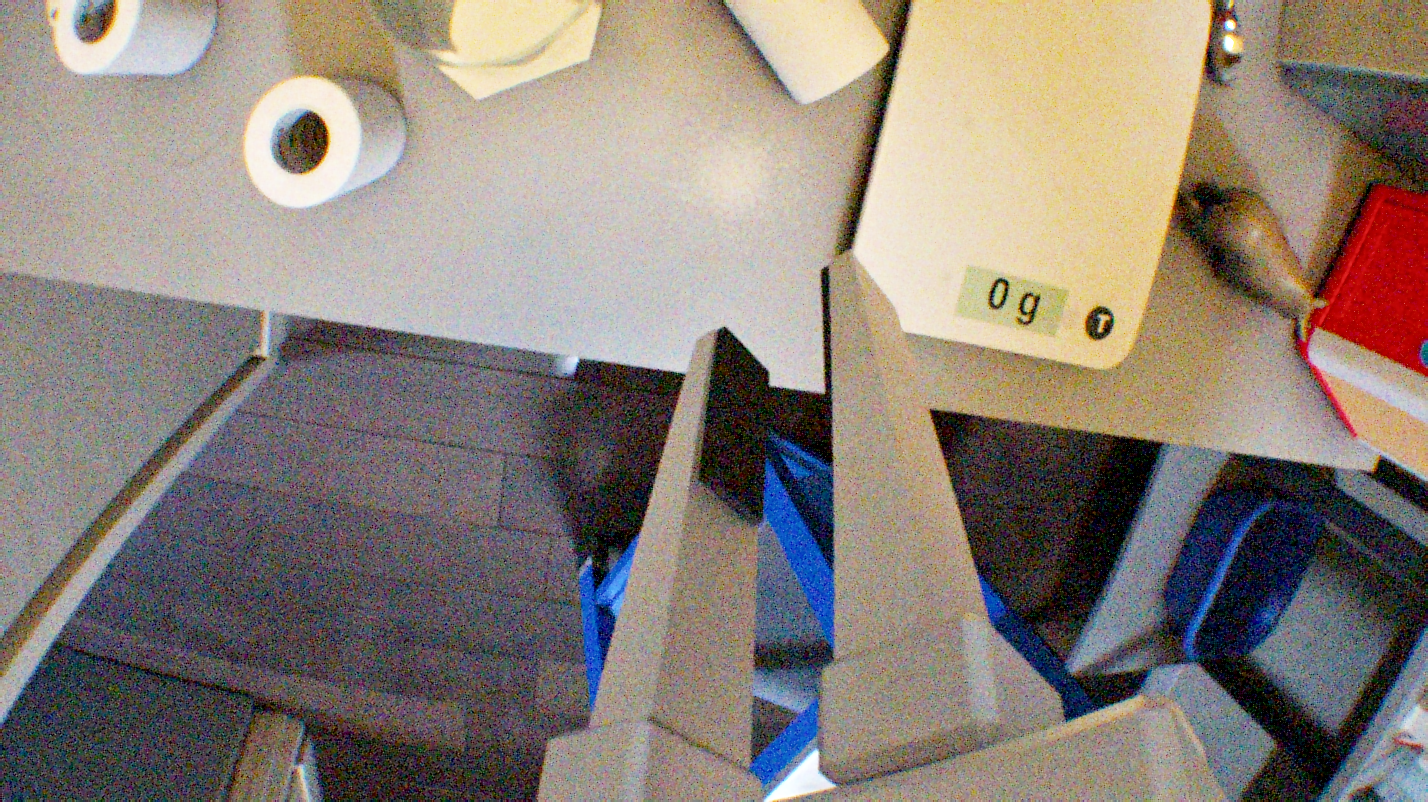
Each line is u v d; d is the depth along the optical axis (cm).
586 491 130.5
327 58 27.4
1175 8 32.7
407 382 117.6
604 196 32.1
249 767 115.7
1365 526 84.0
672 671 8.2
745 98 32.0
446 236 31.2
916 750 5.4
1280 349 44.1
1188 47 33.6
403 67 28.4
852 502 8.0
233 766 112.7
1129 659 147.1
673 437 11.3
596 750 7.4
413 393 118.4
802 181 33.8
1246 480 138.0
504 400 122.2
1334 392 44.0
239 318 90.0
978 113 32.5
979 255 34.8
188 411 75.6
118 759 97.4
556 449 126.9
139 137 25.9
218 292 29.3
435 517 126.0
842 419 9.1
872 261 33.8
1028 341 36.9
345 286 30.8
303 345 111.5
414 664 134.7
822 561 74.2
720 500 10.6
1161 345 41.3
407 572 128.2
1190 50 33.7
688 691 8.3
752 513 10.8
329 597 126.4
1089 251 36.1
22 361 39.4
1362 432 45.4
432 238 31.0
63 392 46.3
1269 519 141.3
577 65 30.1
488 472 125.5
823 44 27.7
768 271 34.8
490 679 139.2
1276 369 44.5
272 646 126.9
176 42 22.5
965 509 149.3
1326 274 43.2
